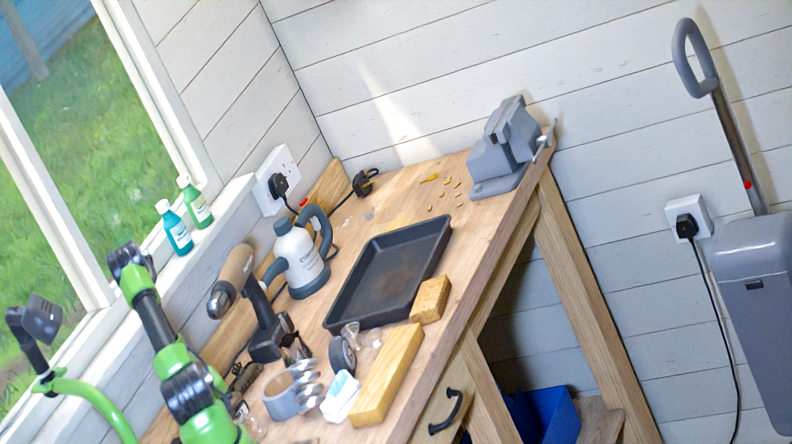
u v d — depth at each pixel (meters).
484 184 3.385
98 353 3.047
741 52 3.222
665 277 3.589
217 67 3.498
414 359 2.945
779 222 3.174
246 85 3.576
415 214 3.479
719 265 3.212
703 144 3.370
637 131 3.422
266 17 3.684
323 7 3.605
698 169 3.407
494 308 3.852
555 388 3.711
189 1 3.453
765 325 3.233
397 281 3.244
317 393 3.032
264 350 3.231
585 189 3.558
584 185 3.553
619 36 3.321
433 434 2.937
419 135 3.677
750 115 3.287
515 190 3.317
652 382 3.762
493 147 3.339
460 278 3.117
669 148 3.410
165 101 3.345
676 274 3.572
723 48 3.234
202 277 3.338
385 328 3.108
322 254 3.482
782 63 3.196
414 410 2.849
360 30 3.594
